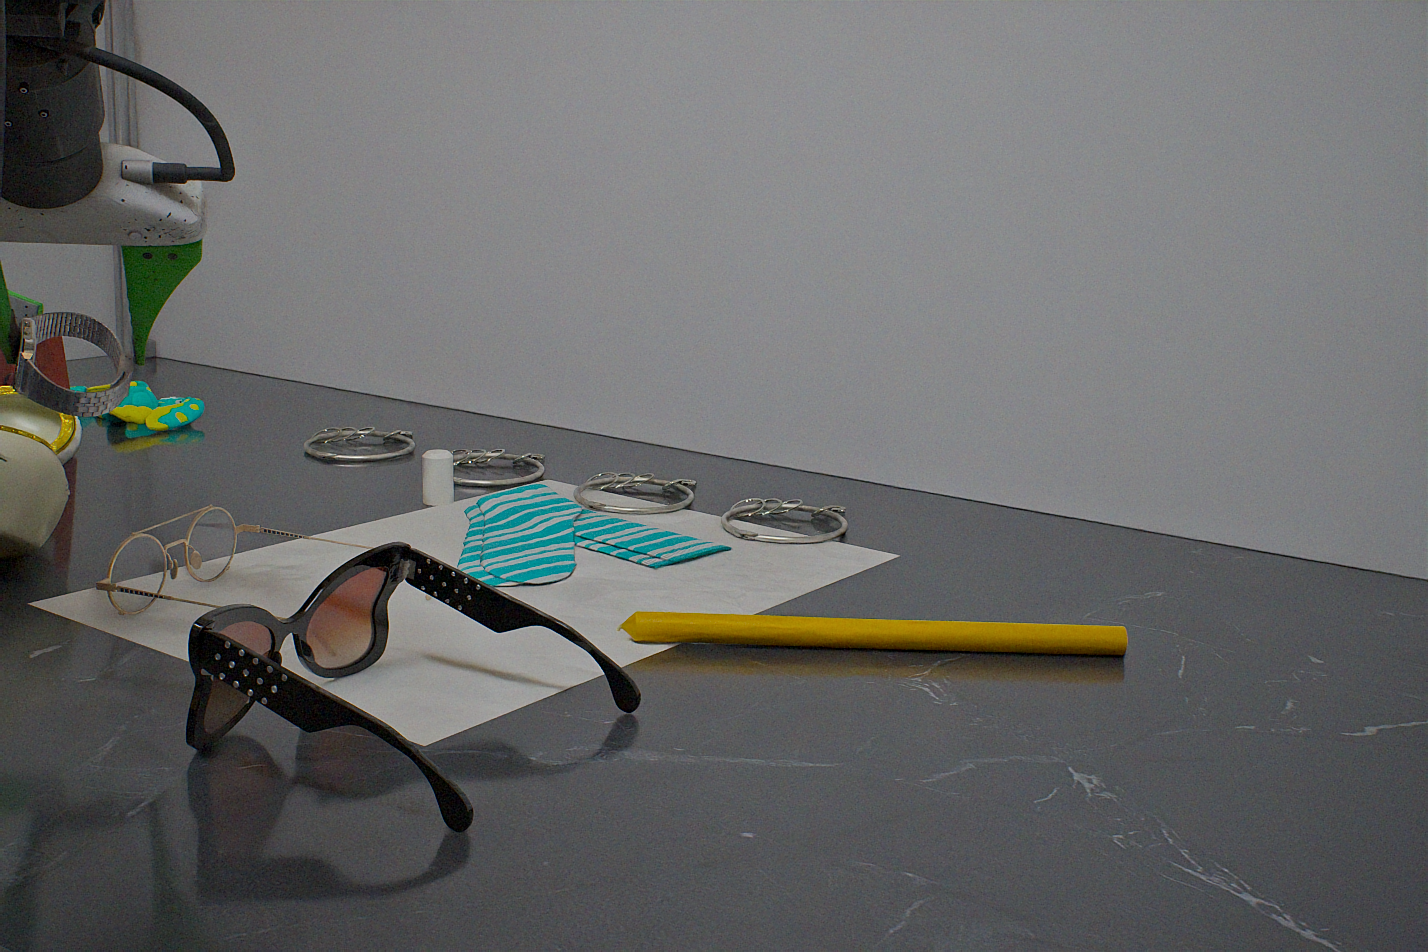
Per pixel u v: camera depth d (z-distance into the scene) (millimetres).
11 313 843
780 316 1256
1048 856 619
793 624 843
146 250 785
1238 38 1038
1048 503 1160
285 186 1527
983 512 1158
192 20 1560
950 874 601
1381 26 991
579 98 1327
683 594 932
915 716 758
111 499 1090
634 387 1343
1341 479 1047
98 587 822
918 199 1177
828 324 1234
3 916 542
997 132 1136
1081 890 593
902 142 1177
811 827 636
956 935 557
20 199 728
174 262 795
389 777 665
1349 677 839
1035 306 1142
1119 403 1120
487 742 706
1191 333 1085
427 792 653
